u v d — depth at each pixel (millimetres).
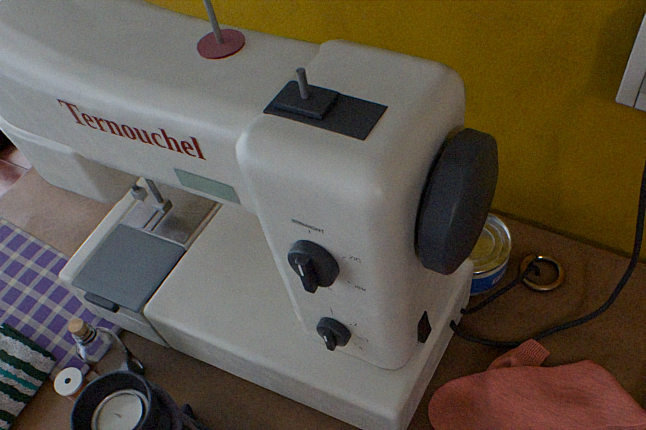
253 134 289
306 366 472
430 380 547
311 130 286
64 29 330
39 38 325
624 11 424
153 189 510
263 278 510
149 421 363
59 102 337
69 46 324
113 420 376
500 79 531
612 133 530
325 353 476
